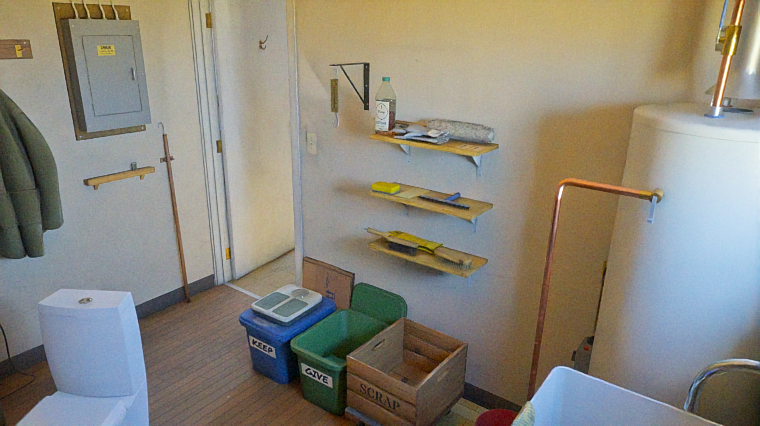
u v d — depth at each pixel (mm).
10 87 2571
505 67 2159
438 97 2379
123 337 2010
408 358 2750
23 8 2545
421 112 2453
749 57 1391
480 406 2684
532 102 2130
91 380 2064
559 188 1541
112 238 3155
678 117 1401
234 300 3665
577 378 1566
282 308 2791
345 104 2711
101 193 3044
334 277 3046
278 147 4093
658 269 1472
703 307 1420
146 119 3048
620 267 1603
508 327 2473
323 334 2808
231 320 3418
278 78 3950
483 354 2600
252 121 3790
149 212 3315
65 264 2964
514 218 2310
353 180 2813
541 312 1668
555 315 2313
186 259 3616
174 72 3250
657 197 1392
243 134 3734
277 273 4075
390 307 2834
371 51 2531
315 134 2885
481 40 2190
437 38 2307
